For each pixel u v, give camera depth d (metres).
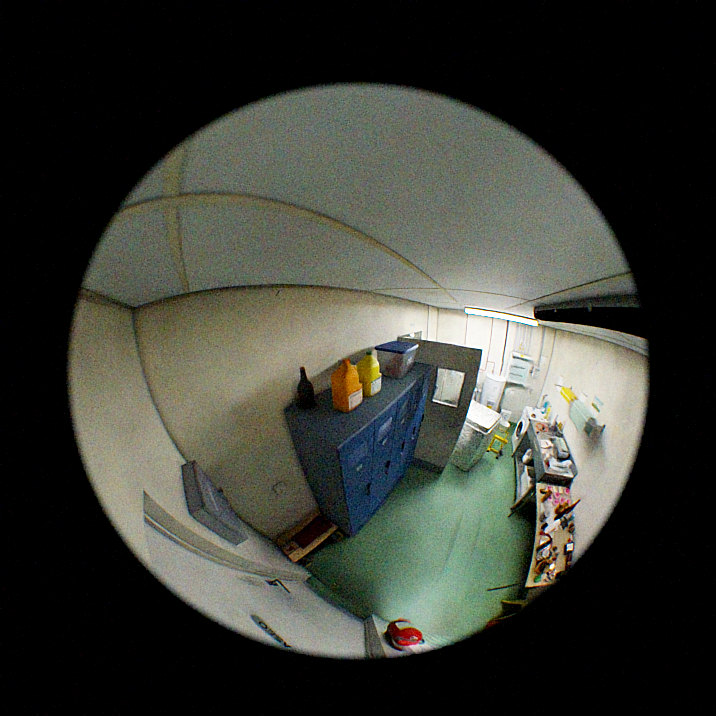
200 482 0.366
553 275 0.190
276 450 0.955
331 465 0.787
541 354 2.116
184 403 0.481
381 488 1.411
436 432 2.020
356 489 0.948
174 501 0.182
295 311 0.895
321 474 0.936
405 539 1.241
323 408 0.978
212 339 0.564
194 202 0.056
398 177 0.102
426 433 2.120
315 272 0.615
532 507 0.936
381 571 0.861
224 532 0.306
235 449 0.719
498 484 1.629
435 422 1.996
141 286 0.137
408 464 2.156
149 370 0.320
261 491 0.867
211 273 0.327
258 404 0.822
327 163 0.078
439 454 2.068
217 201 0.080
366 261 0.496
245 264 0.358
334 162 0.078
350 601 0.486
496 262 0.298
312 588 0.580
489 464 2.070
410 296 1.649
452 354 1.654
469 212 0.139
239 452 0.740
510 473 1.721
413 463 2.400
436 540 1.137
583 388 0.808
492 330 2.799
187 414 0.494
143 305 0.235
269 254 0.335
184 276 0.248
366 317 1.434
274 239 0.257
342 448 0.713
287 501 1.073
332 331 1.162
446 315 3.391
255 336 0.742
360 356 1.482
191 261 0.200
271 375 0.862
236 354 0.679
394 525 1.456
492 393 2.740
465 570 0.607
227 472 0.669
